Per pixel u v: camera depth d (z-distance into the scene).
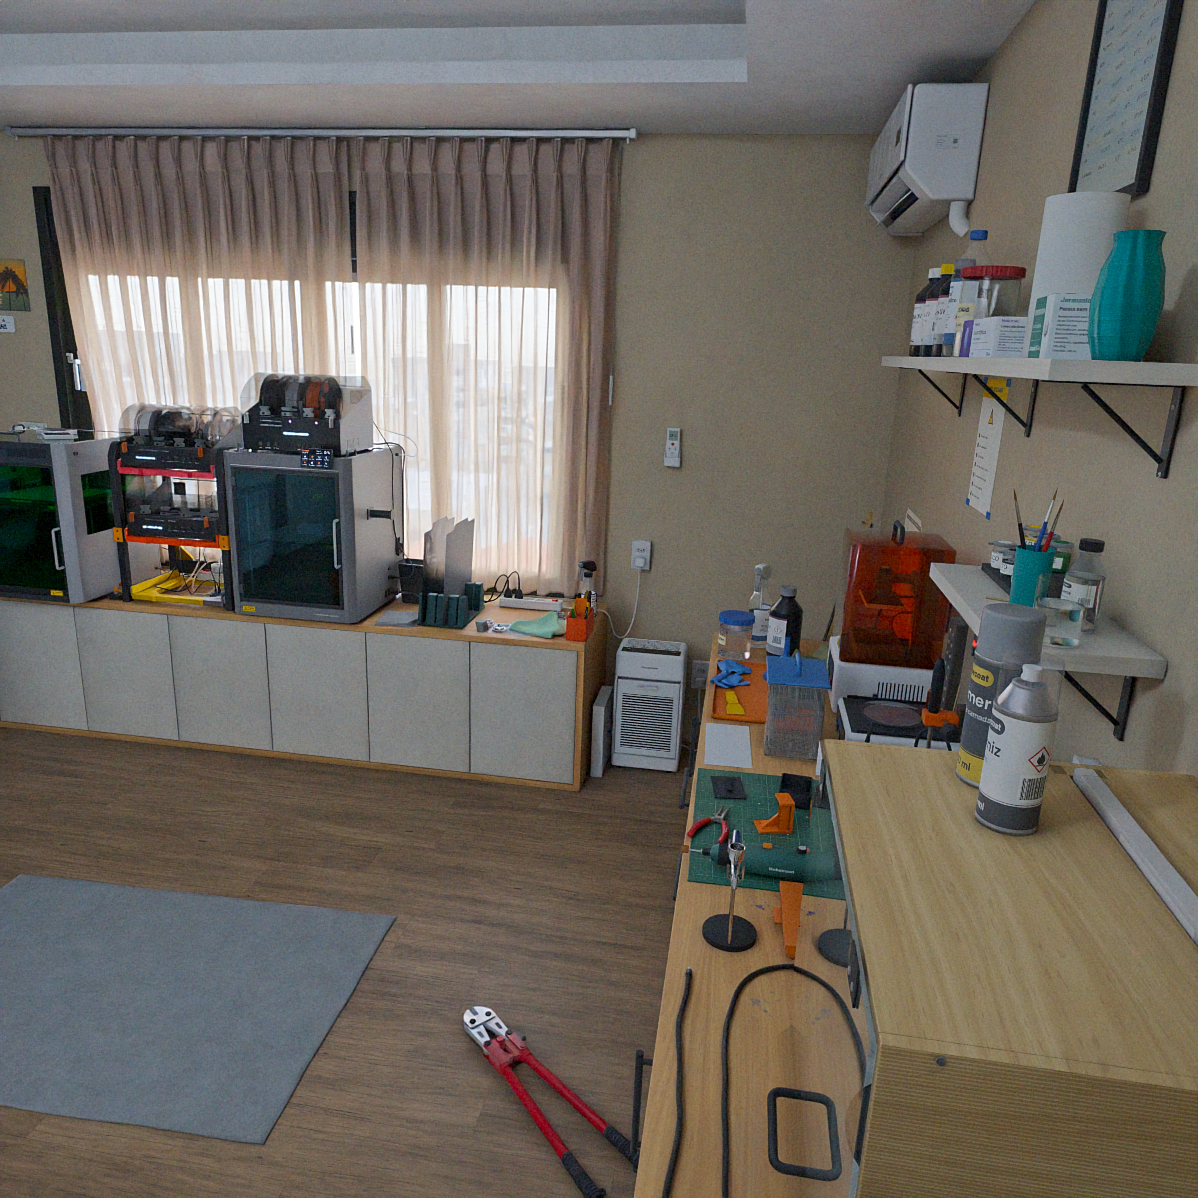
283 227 3.598
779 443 3.547
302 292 3.635
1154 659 1.144
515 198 3.424
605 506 3.685
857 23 2.159
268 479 3.604
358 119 3.295
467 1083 2.074
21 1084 2.018
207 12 2.843
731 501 3.636
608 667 3.908
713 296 3.445
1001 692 0.963
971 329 1.654
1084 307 1.197
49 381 3.984
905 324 3.361
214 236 3.649
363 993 2.346
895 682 2.127
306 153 3.462
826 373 3.451
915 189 2.485
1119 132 1.424
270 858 2.936
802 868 1.461
